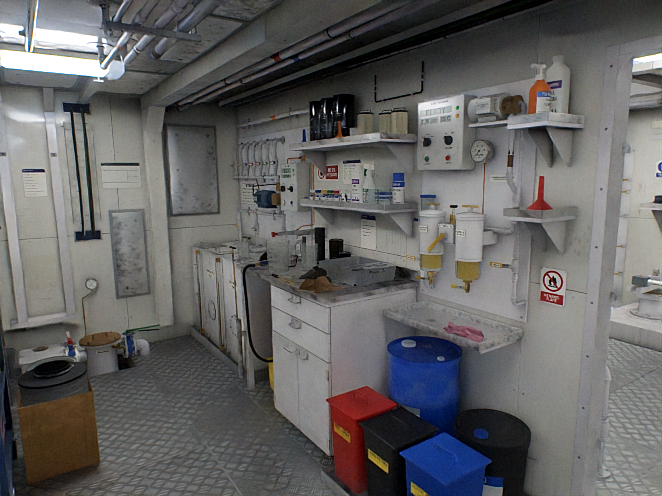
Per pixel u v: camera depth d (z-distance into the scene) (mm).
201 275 4222
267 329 3452
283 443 2656
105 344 3668
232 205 4578
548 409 2017
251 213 4404
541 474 2077
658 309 4287
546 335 1990
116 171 3955
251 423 2874
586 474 1920
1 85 3433
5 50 2365
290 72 3111
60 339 3885
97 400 3194
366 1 1544
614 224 1782
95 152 3852
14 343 3706
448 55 2282
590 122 1752
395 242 2746
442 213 2182
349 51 2597
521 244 2033
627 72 1691
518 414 2148
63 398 2362
